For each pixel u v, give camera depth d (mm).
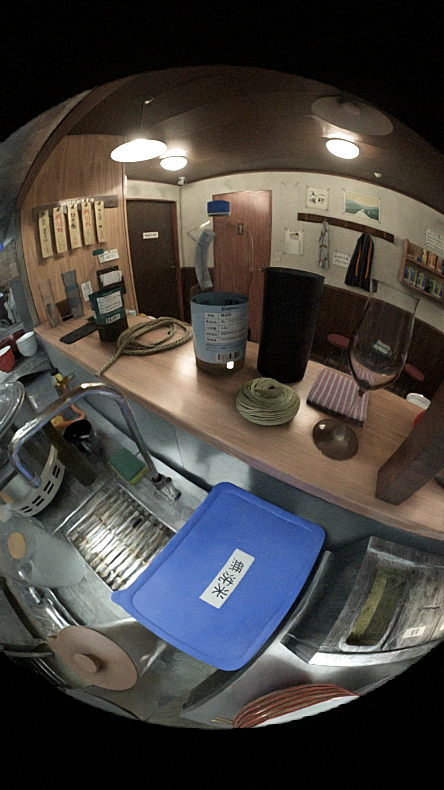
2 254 467
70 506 413
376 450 255
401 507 177
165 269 2561
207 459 393
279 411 281
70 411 688
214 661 101
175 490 402
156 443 511
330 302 1954
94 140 350
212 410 333
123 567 306
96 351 510
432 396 1607
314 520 311
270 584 194
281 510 278
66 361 666
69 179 484
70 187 532
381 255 1291
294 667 116
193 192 1864
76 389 202
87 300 1060
